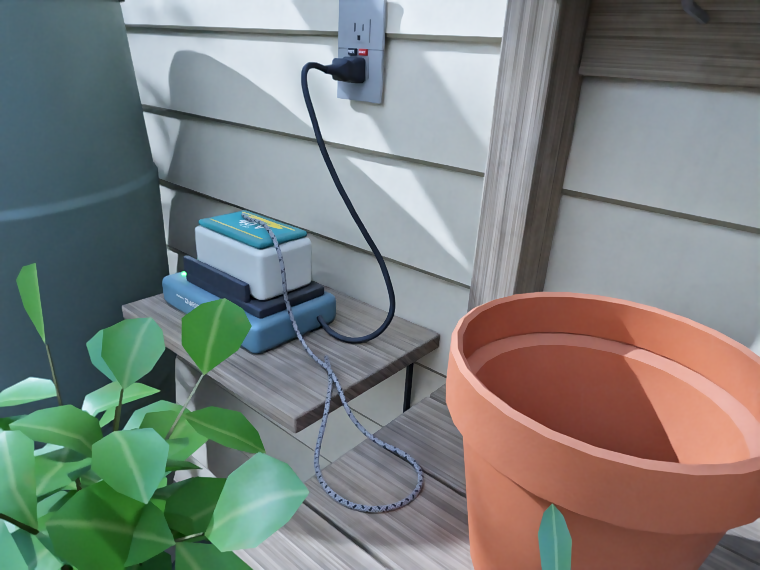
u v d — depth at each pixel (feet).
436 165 2.042
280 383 1.860
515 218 1.634
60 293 2.298
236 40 2.617
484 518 1.135
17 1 1.966
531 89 1.495
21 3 1.979
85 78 2.251
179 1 2.792
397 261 2.298
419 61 1.992
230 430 0.708
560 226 1.813
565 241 1.812
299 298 2.117
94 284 2.424
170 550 3.600
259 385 1.843
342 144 2.318
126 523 0.564
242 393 1.860
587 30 1.521
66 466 0.638
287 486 0.520
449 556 1.336
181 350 2.073
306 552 1.325
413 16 1.936
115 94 2.437
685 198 1.532
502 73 1.536
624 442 1.396
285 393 1.809
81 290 2.373
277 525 0.487
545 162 1.589
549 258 1.860
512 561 1.098
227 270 2.105
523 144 1.554
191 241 3.373
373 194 2.305
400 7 1.962
